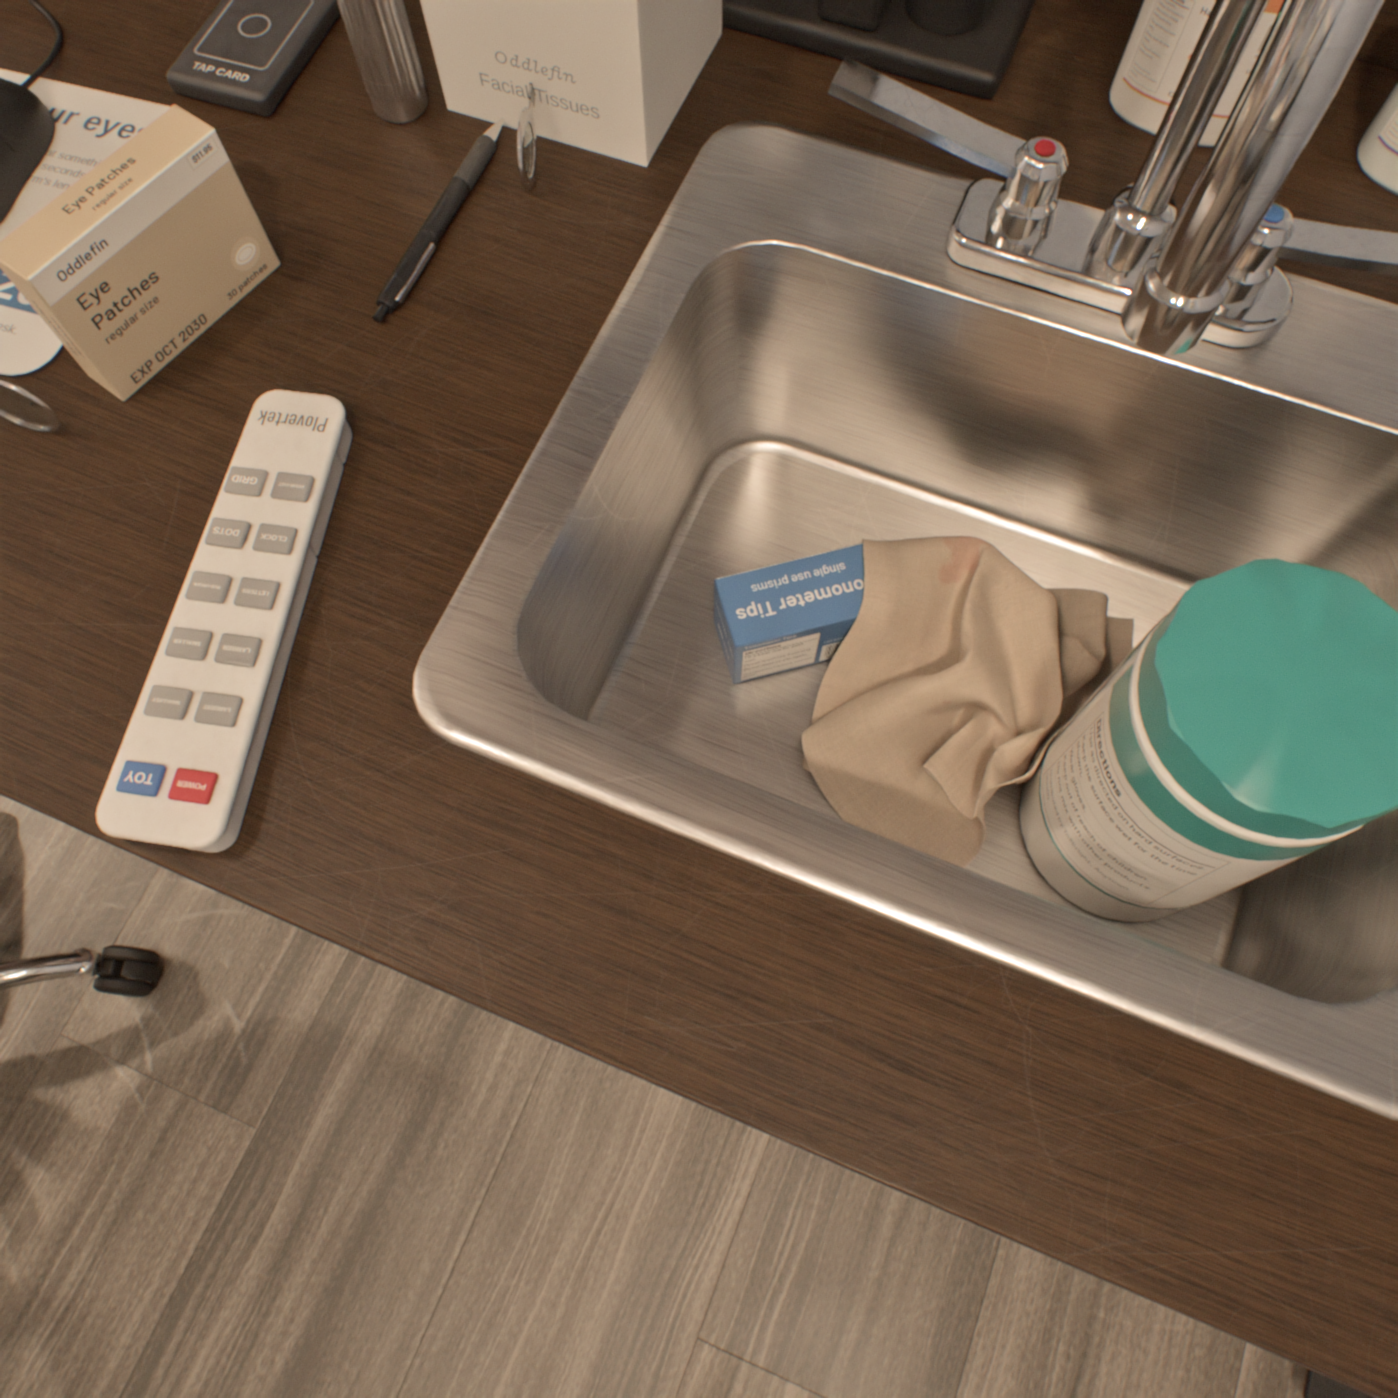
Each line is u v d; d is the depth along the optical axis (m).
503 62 0.533
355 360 0.514
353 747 0.441
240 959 1.159
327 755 0.440
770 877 0.420
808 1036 0.398
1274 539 0.579
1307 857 0.514
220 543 0.452
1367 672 0.400
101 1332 1.028
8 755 0.441
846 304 0.556
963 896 0.415
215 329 0.522
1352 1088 0.386
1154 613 0.626
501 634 0.458
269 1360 1.019
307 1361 1.018
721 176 0.553
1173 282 0.268
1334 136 0.562
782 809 0.428
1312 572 0.416
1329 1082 0.387
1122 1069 0.392
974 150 0.485
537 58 0.523
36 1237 1.060
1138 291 0.279
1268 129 0.228
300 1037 1.128
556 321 0.521
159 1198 1.072
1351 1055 0.392
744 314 0.577
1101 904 0.540
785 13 0.577
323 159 0.562
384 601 0.466
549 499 0.482
